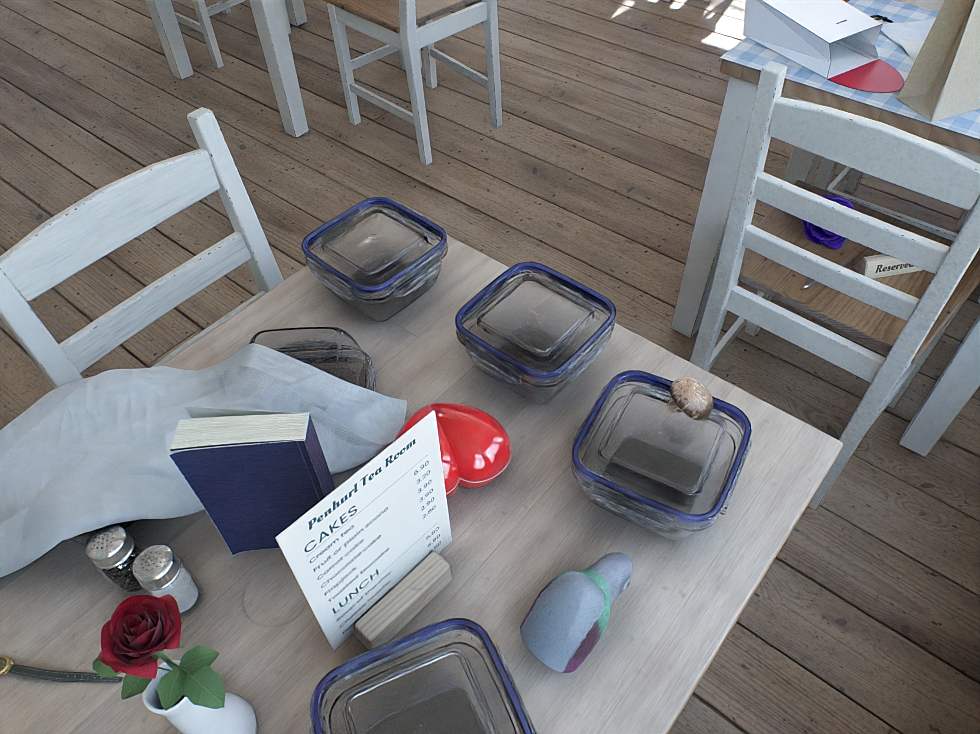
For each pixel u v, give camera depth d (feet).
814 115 3.454
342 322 3.076
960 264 3.441
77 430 2.352
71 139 8.684
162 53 10.123
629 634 2.179
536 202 7.674
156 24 9.098
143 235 7.440
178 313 6.675
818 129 3.488
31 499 2.189
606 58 9.751
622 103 8.972
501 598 2.261
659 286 6.776
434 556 2.245
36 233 2.928
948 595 4.764
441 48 10.042
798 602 4.753
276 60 7.862
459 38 10.255
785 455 2.588
